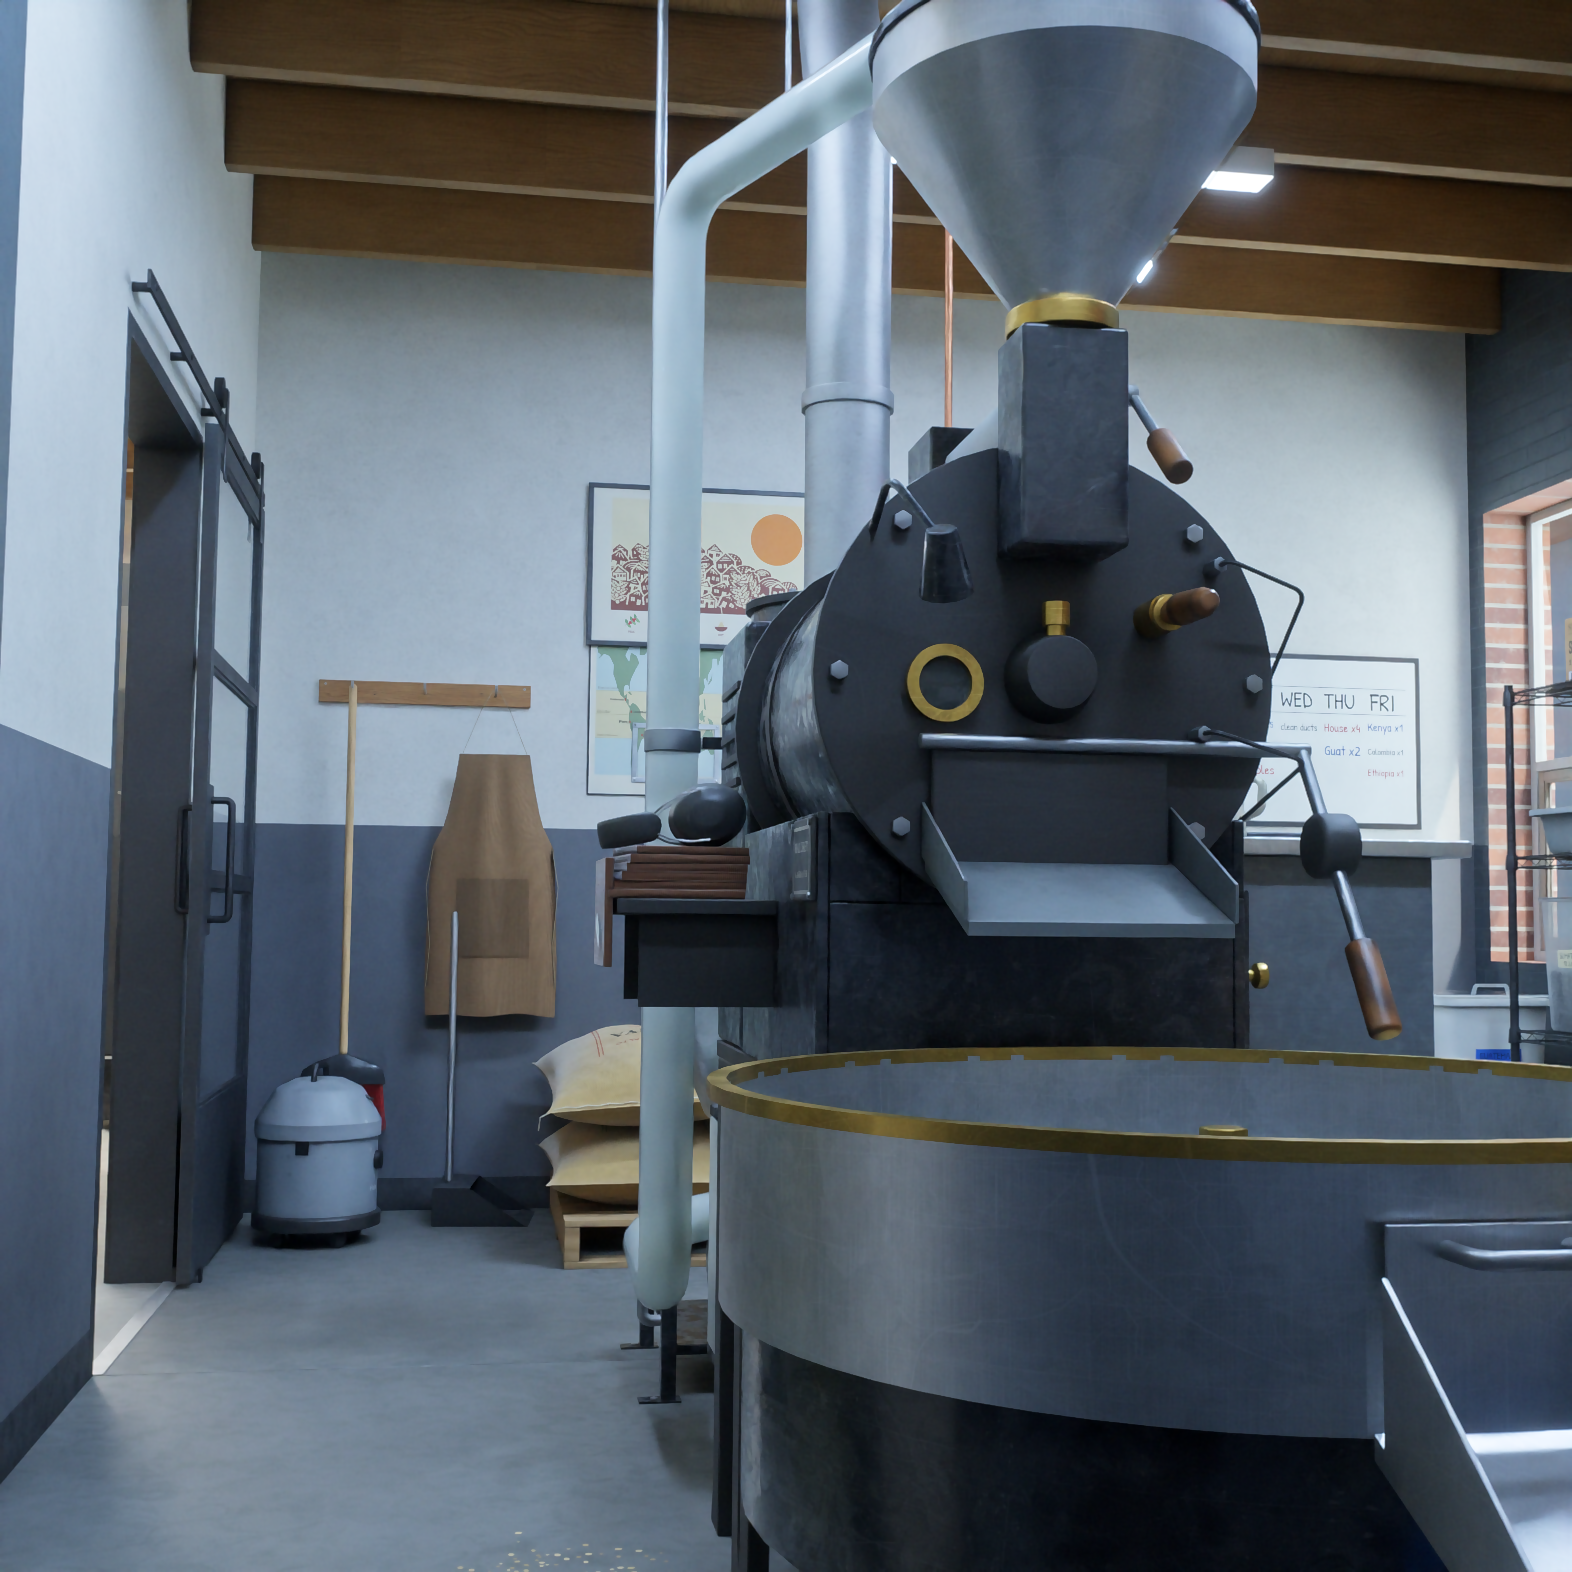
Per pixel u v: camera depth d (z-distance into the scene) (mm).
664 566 3009
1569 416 5921
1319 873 1976
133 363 3993
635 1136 5061
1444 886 6405
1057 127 1886
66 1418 3330
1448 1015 5597
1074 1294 1159
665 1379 3483
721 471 6080
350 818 5698
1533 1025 5632
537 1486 2959
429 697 5851
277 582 5815
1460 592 6494
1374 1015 1862
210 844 4654
